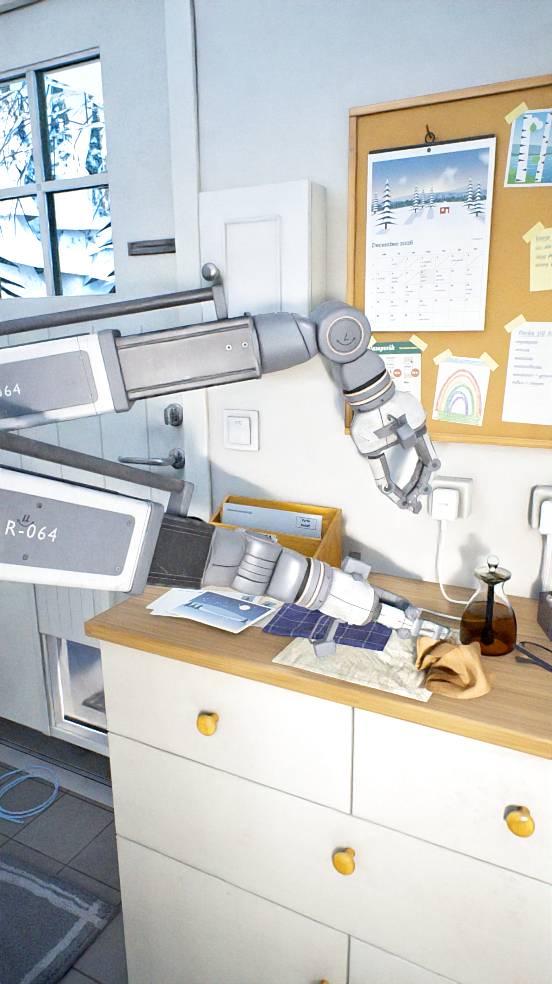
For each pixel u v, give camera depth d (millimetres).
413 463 1198
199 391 1363
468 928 884
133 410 1614
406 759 871
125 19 1393
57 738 2035
